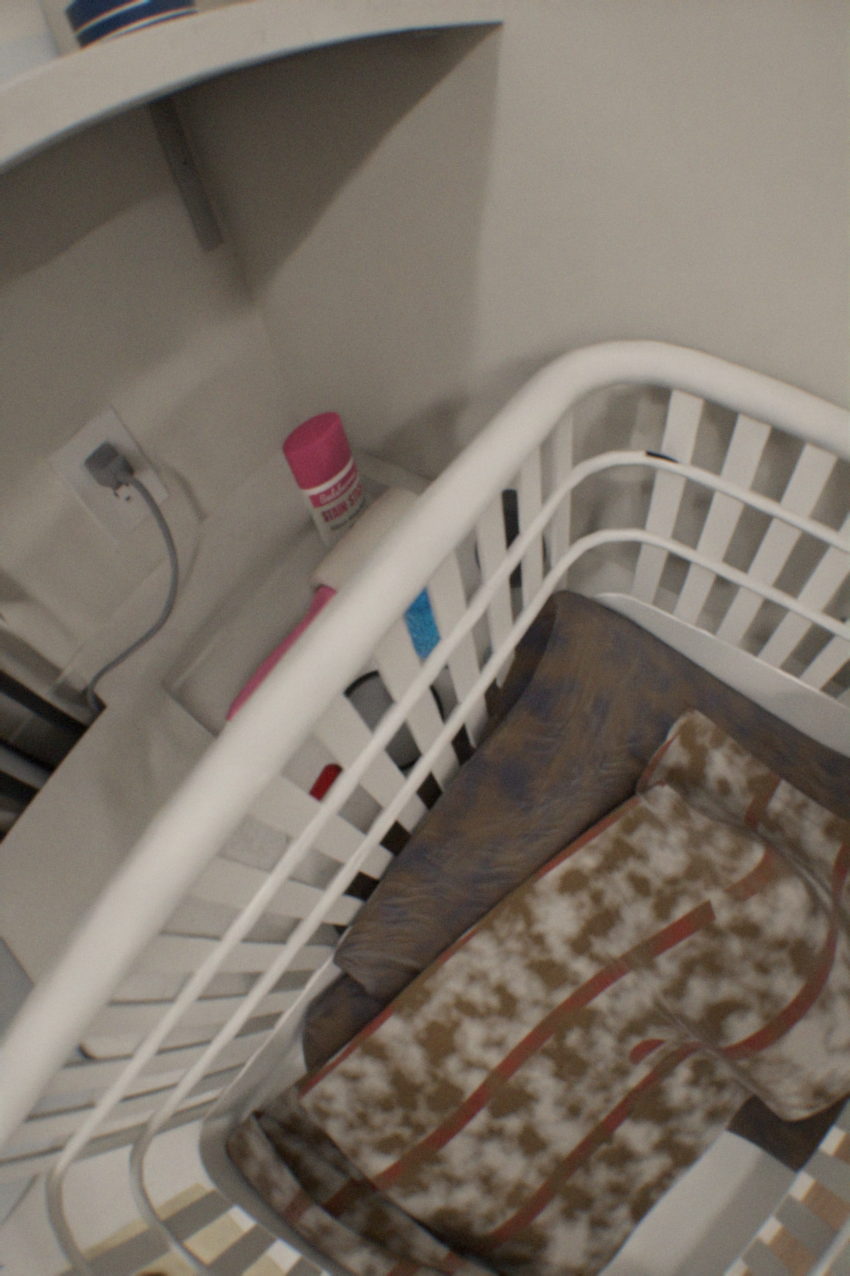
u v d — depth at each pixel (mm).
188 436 463
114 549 455
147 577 503
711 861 253
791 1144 188
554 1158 230
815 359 209
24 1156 118
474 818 284
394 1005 278
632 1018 254
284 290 404
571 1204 210
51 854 372
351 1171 232
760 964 224
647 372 225
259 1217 201
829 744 332
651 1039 247
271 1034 256
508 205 242
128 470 387
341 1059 256
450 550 188
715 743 319
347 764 203
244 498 533
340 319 398
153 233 324
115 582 473
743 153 153
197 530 521
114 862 365
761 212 170
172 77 91
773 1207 167
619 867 290
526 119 193
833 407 191
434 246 293
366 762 209
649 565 332
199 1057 199
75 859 369
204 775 148
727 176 166
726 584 372
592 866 296
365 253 326
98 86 79
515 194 234
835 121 117
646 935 262
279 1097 262
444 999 281
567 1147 233
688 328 243
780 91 120
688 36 121
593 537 313
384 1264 178
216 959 176
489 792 284
